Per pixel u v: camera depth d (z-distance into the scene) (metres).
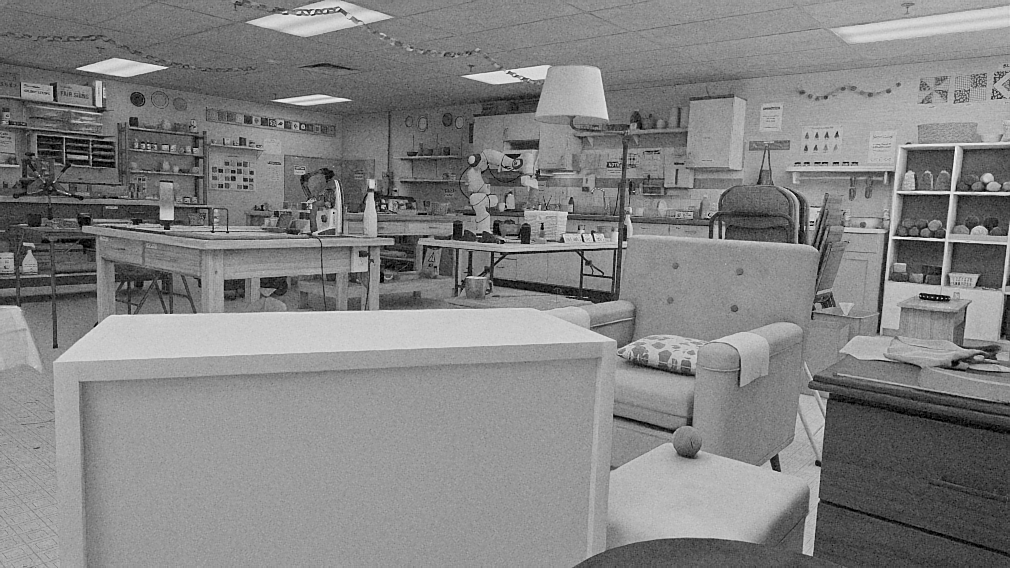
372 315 1.222
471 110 9.095
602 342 1.062
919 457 1.087
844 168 6.044
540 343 1.027
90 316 5.264
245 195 9.755
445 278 6.632
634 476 1.473
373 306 3.164
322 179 10.697
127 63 7.200
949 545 1.067
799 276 2.412
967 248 5.632
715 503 1.348
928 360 1.245
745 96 6.748
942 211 5.730
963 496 1.051
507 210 8.331
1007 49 5.243
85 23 5.539
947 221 5.420
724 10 4.529
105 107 8.008
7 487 2.203
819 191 6.356
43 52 6.776
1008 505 1.015
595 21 4.905
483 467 1.034
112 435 0.852
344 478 0.961
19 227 4.362
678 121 7.103
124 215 6.152
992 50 5.290
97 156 8.237
